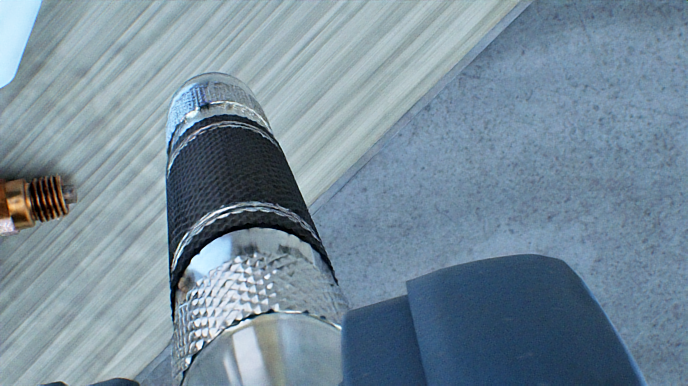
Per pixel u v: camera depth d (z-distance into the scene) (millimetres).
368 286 1398
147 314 401
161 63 362
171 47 360
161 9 354
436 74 378
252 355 78
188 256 102
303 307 84
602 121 1345
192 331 87
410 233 1374
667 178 1393
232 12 358
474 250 1398
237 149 127
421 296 59
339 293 94
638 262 1442
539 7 1270
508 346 51
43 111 363
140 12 354
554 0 1269
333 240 1362
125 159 374
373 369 54
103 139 370
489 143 1336
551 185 1373
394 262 1388
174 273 105
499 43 1282
